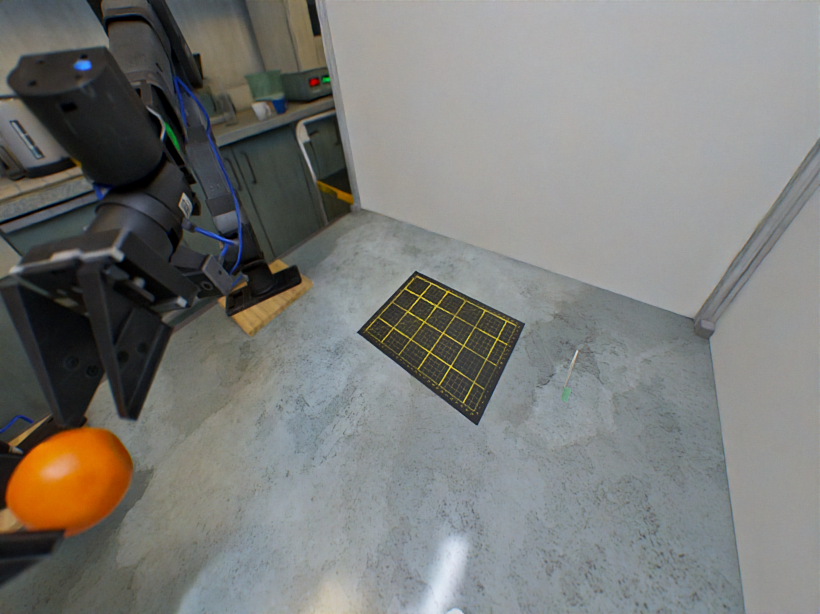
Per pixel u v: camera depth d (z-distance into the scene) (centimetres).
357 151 84.8
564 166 50.7
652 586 27.2
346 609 28.3
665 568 27.9
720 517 30.2
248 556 32.2
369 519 33.4
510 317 53.4
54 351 21.2
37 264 19.5
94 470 19.1
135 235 21.2
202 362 54.2
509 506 32.9
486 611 27.2
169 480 39.2
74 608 30.7
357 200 94.2
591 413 39.4
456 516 32.7
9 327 95.9
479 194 64.6
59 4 118.4
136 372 22.0
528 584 28.2
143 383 22.4
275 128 154.4
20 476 17.4
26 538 16.6
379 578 29.7
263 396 47.2
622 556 28.9
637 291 52.5
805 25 29.8
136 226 23.5
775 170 35.5
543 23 43.4
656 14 35.9
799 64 31.0
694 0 33.5
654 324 48.9
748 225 39.3
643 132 41.8
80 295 21.7
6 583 16.2
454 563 29.9
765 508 26.6
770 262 36.9
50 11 117.0
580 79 43.6
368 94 71.9
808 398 25.9
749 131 35.4
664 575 27.6
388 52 62.8
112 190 23.8
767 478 27.4
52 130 19.7
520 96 50.0
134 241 21.1
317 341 54.8
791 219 35.3
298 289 65.2
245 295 64.0
